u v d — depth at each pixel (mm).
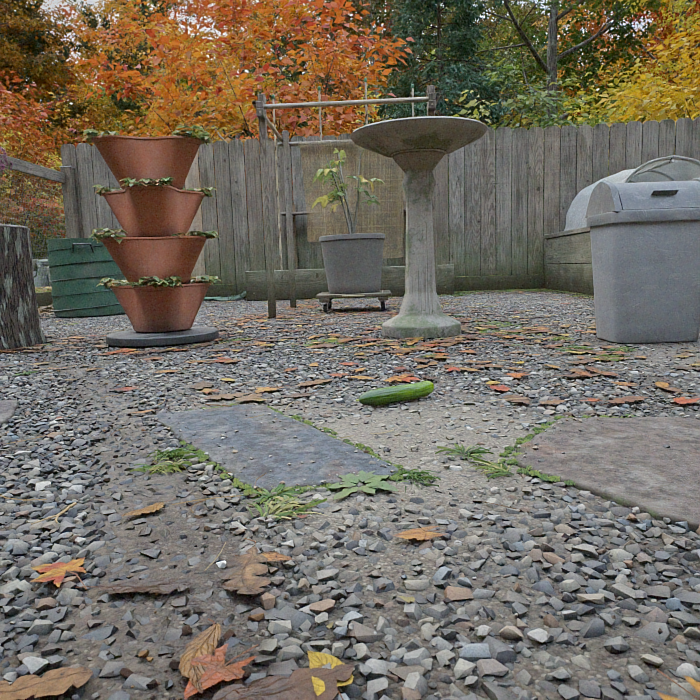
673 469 759
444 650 425
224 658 417
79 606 502
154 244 2283
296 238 5890
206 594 508
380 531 617
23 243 2414
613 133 5666
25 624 476
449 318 2324
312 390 1352
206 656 418
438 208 5826
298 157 5825
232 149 5842
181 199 2347
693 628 438
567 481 734
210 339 2369
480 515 648
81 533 643
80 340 2528
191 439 969
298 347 2129
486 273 5886
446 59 17110
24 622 476
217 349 2076
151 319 2293
